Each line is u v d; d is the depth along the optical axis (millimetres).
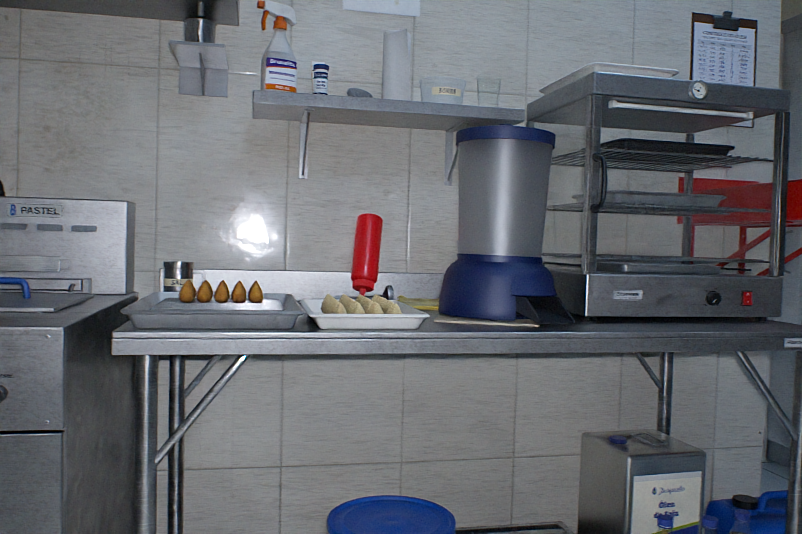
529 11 1955
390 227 1895
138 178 1755
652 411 2085
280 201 1831
